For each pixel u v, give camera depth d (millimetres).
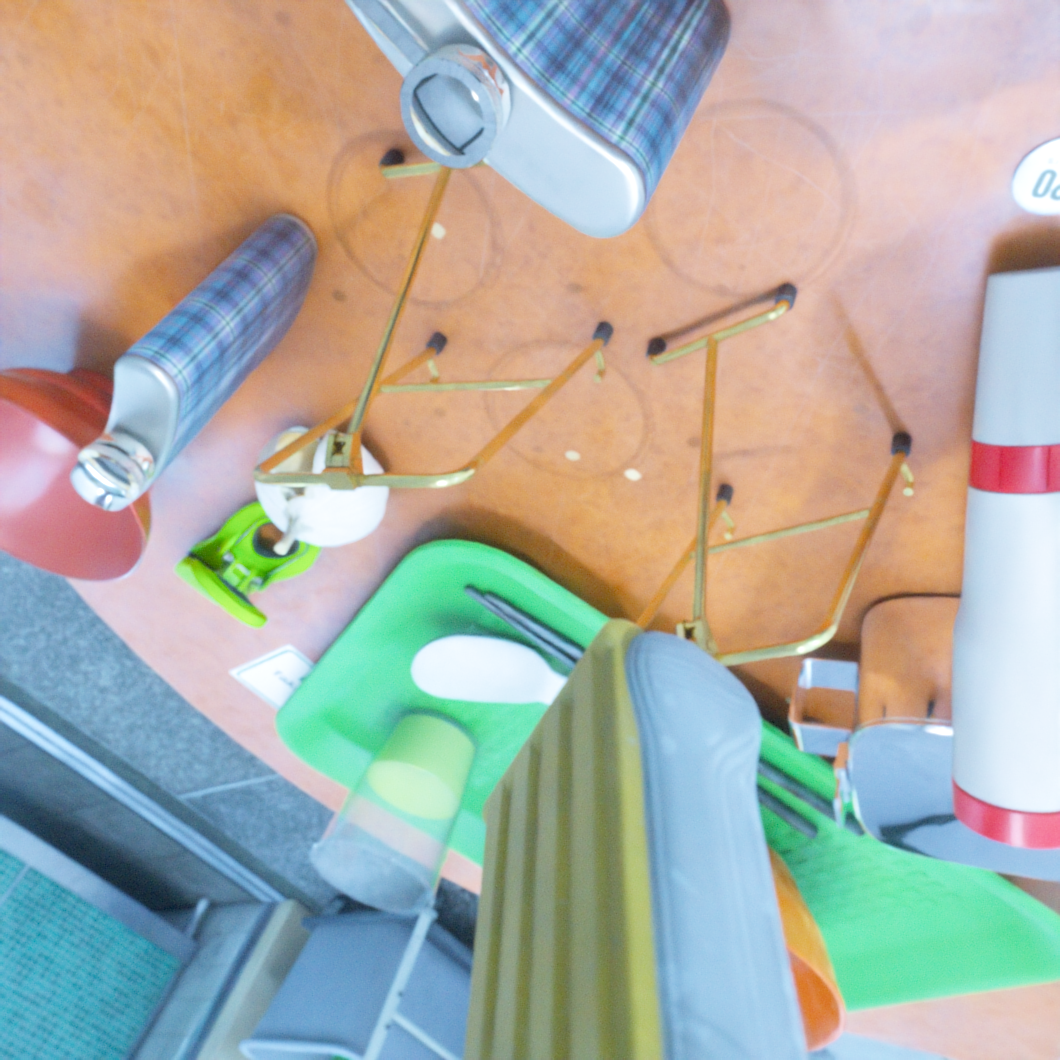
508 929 68
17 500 504
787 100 296
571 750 71
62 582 2220
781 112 299
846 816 525
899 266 319
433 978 2694
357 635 532
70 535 507
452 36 211
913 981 602
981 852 405
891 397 353
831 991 536
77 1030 3035
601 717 68
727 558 434
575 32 233
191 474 518
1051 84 275
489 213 353
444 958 2742
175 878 3397
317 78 339
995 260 310
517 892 69
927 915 574
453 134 210
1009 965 553
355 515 443
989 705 319
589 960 54
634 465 414
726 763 66
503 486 448
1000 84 278
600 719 68
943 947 584
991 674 316
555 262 358
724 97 301
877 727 374
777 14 282
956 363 337
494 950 70
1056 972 535
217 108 360
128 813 3105
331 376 435
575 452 419
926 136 291
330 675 572
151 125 375
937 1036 683
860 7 275
